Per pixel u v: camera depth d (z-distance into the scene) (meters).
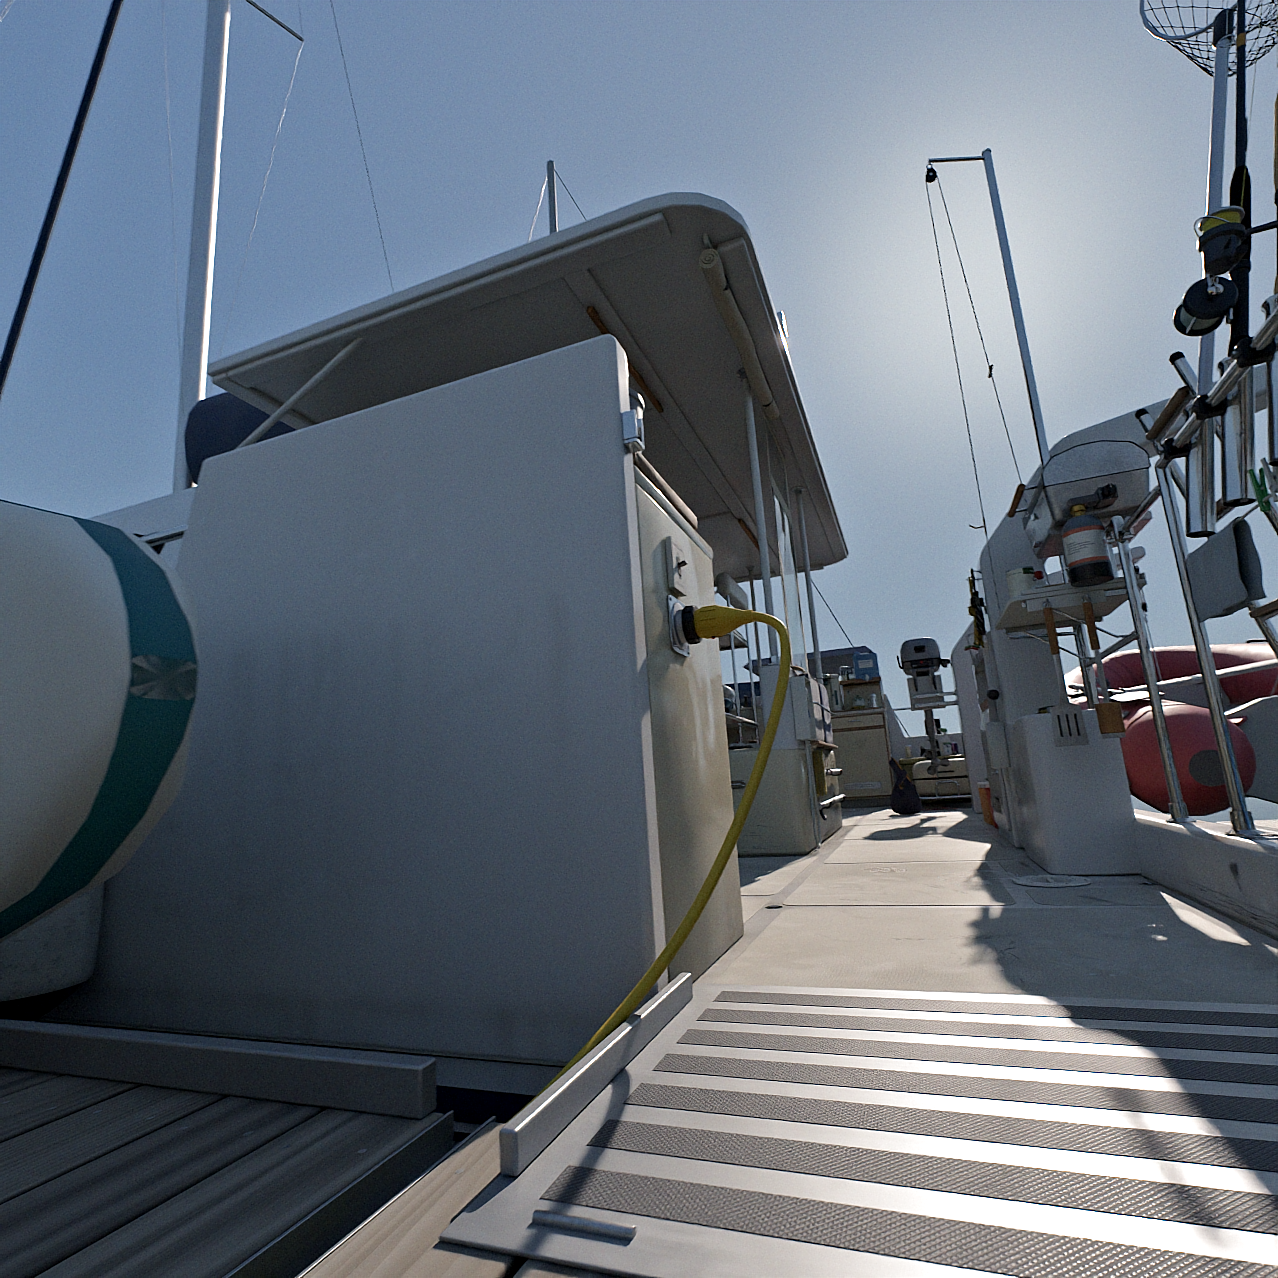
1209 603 1.342
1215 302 1.251
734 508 4.957
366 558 1.275
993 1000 0.940
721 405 3.649
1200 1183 0.513
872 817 5.021
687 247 2.561
